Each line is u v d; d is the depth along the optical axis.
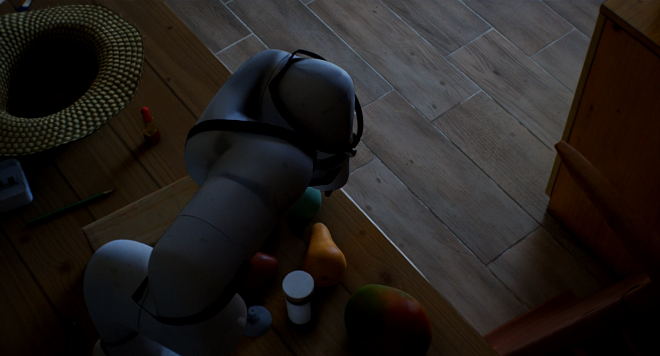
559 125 2.589
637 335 1.350
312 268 1.386
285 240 1.480
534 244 2.366
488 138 2.565
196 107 1.642
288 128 0.925
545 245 2.364
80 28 1.633
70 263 1.460
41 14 1.661
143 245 0.915
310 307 1.347
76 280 1.442
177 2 2.888
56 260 1.463
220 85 1.671
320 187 1.010
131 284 0.877
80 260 1.463
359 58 2.744
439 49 2.762
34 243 1.482
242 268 0.828
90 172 1.562
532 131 2.578
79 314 1.408
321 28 2.817
